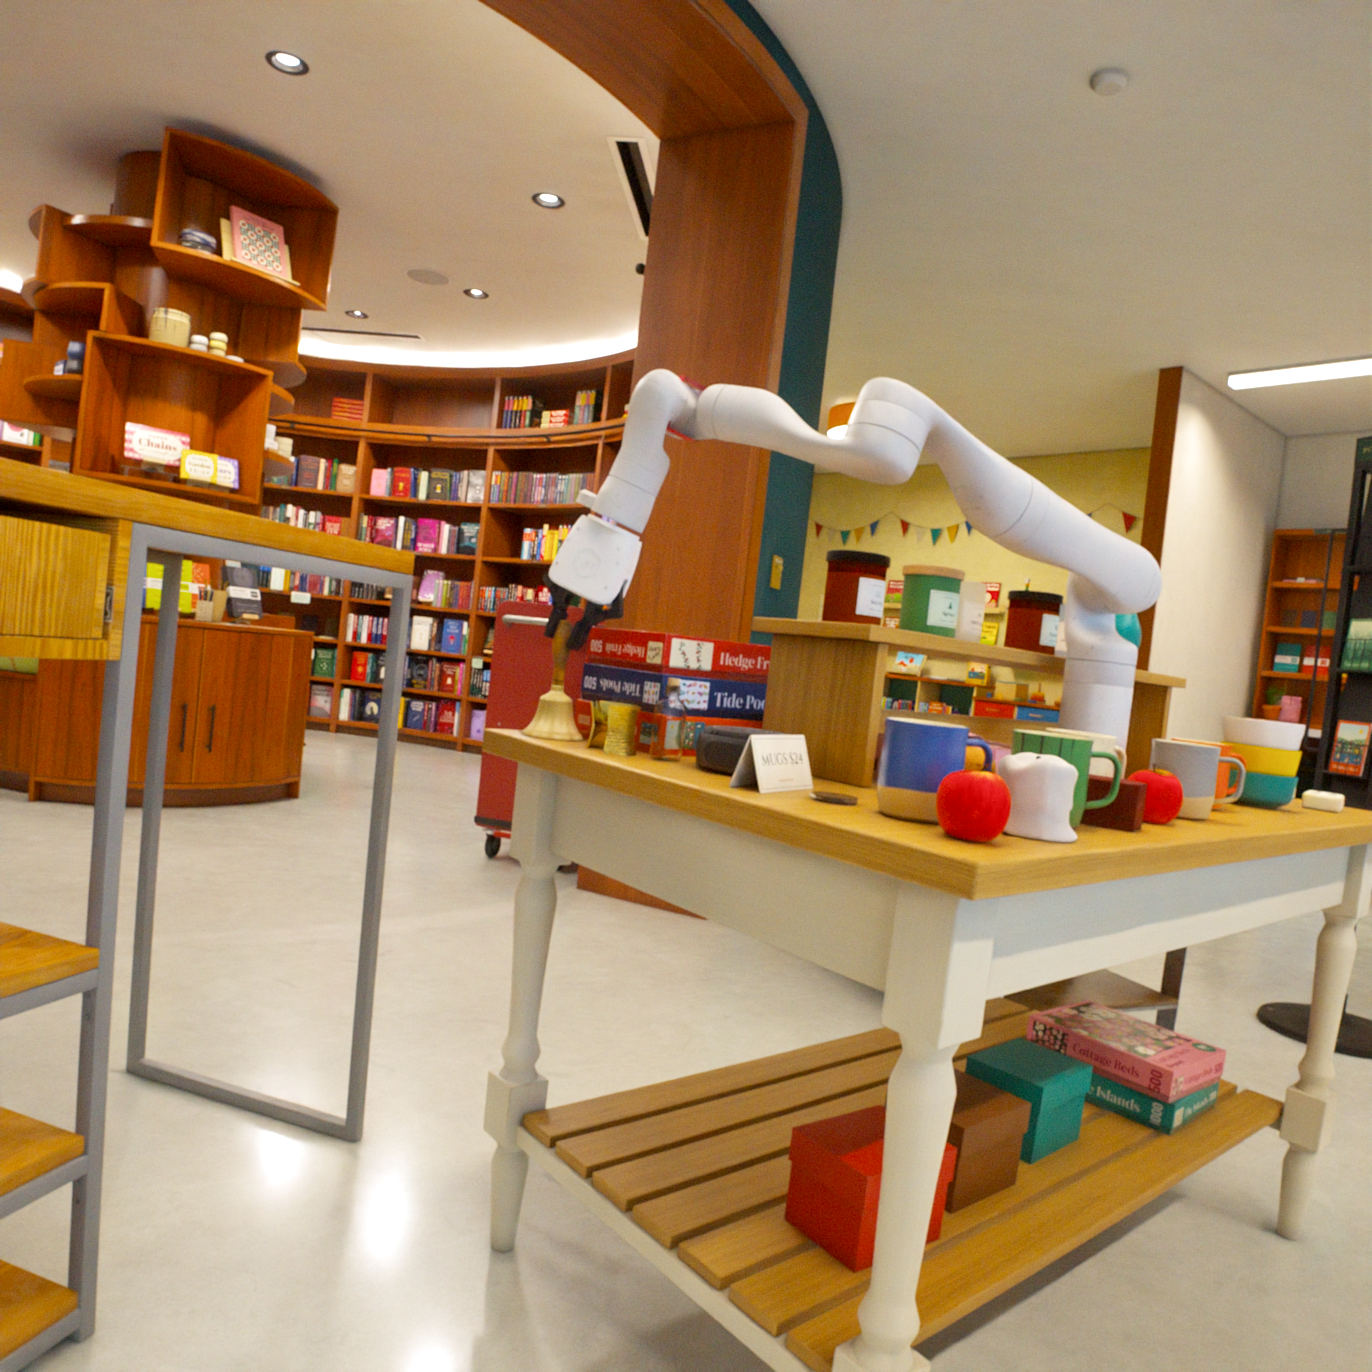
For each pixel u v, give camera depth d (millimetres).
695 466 3346
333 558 1396
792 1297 1006
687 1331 1251
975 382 6406
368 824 4209
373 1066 1918
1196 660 6072
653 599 3410
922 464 9075
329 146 4087
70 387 4202
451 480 7155
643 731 1288
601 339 6426
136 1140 1534
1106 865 892
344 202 4649
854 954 924
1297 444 6612
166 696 1731
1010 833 909
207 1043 1919
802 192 3366
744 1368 1193
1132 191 3715
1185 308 4757
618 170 4055
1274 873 1354
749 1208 1174
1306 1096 1597
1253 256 4107
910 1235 846
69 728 3829
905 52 3044
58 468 9988
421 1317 1217
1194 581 5944
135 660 1075
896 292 5050
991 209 4018
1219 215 3803
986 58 3021
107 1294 1177
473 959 2635
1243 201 3669
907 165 3749
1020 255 4419
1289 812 1452
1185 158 3432
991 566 8465
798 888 984
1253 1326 1367
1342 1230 1658
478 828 4411
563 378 6801
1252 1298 1436
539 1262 1362
